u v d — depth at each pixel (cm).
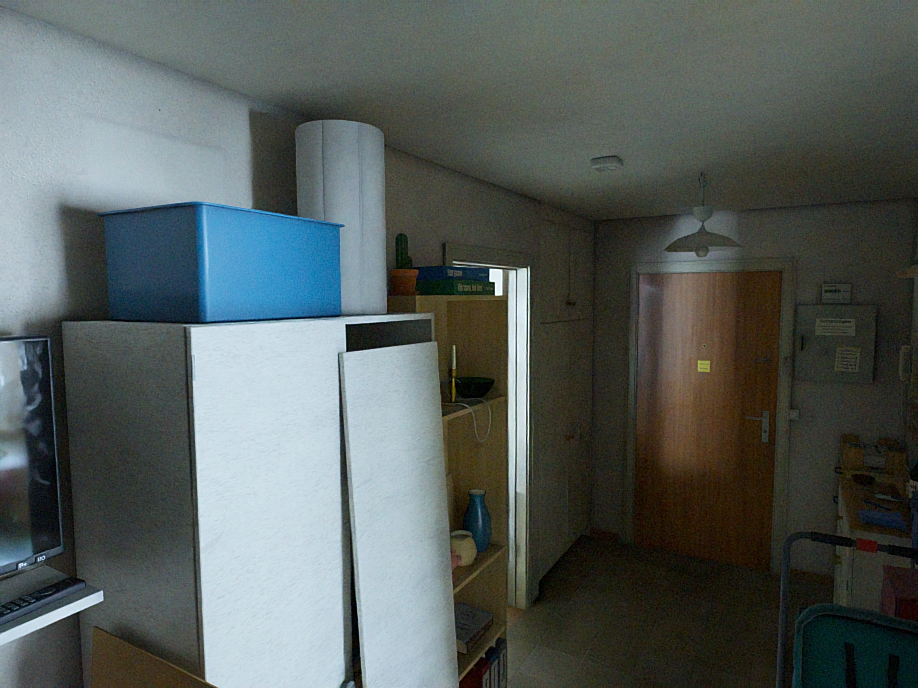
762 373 381.7
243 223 114.3
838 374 351.0
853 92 160.6
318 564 128.5
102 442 115.4
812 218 361.2
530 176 271.0
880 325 347.9
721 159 239.2
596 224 429.2
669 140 209.3
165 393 103.8
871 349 341.8
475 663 236.4
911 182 291.1
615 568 395.5
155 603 110.2
